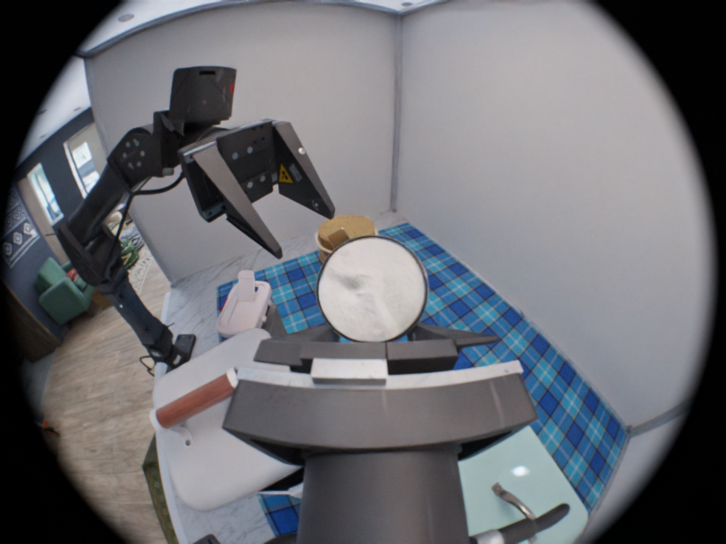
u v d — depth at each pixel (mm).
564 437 274
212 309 601
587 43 117
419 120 669
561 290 428
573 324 405
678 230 112
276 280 697
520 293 562
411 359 63
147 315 328
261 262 769
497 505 103
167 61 272
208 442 131
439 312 590
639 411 183
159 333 356
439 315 582
